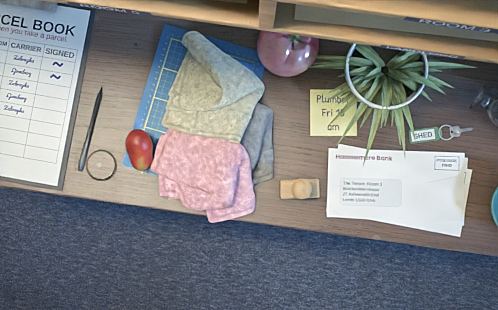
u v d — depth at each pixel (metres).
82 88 1.268
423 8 0.530
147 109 1.263
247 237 2.052
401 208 1.251
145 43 1.272
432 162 1.255
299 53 1.186
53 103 1.262
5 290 2.043
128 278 2.046
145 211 2.055
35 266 2.047
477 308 2.042
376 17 0.634
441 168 1.254
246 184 1.228
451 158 1.256
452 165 1.255
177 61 1.267
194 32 1.246
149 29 1.273
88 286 2.044
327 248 2.050
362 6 0.530
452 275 2.047
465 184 1.257
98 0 0.637
